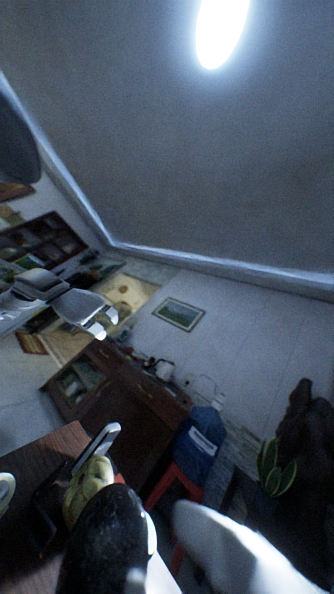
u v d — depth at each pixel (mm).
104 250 3897
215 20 725
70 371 1513
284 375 1279
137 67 1012
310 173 1015
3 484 237
